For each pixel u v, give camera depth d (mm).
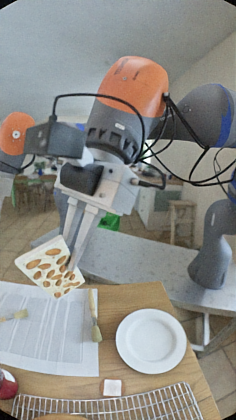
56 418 89
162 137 302
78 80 2292
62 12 641
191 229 1942
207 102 193
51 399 133
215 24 629
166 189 2280
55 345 271
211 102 188
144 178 2531
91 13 715
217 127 205
